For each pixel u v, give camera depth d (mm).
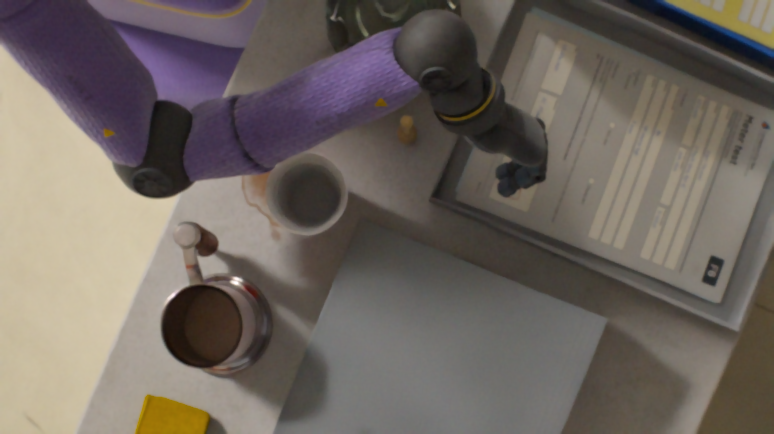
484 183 1452
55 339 2305
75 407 2298
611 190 1449
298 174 1430
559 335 1375
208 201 1466
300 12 1474
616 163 1450
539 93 1456
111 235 2312
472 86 1223
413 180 1462
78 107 1218
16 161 2322
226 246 1463
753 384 2274
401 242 1384
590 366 1448
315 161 1378
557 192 1450
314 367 1379
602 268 1394
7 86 2329
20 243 2315
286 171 1382
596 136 1452
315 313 1457
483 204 1451
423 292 1381
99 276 2309
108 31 1212
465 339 1377
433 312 1379
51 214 2316
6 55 2332
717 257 1442
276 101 1247
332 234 1461
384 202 1462
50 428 2297
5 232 2316
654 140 1450
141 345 1460
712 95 1452
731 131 1449
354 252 1384
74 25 1174
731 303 1442
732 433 2271
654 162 1449
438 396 1375
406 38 1187
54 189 2318
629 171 1449
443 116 1247
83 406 2298
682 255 1444
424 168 1463
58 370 2302
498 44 1462
